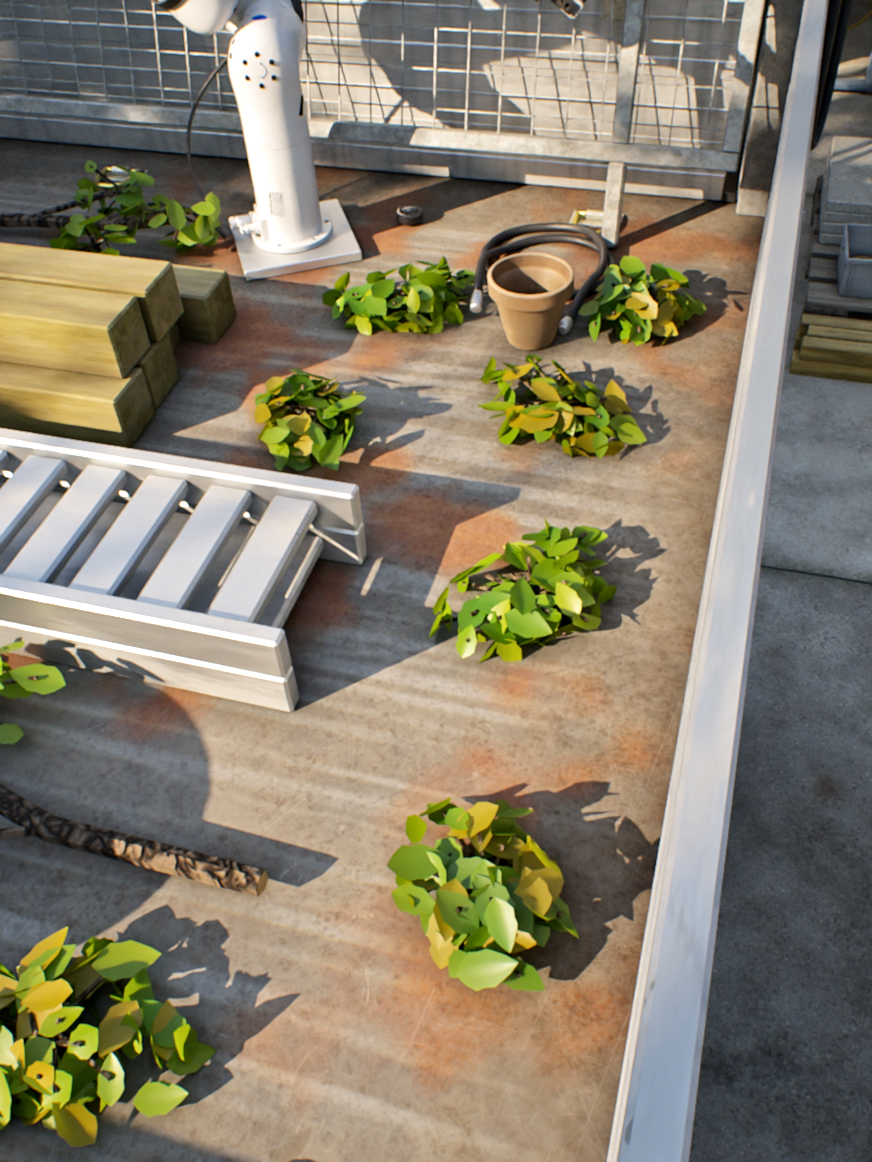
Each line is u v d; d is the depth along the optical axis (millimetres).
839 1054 1769
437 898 839
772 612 2443
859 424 2893
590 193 1765
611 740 1014
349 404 1309
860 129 4122
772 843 2041
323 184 1831
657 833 943
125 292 1337
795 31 1483
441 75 1703
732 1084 1744
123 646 1056
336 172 1860
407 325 1499
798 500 2697
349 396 1409
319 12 1687
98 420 1328
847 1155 1664
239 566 1068
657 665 1074
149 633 1022
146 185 1700
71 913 916
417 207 1713
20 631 1086
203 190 1837
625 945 874
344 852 945
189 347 1506
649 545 1192
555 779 987
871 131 4106
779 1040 1789
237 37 1444
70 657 1095
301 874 932
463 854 938
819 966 1872
